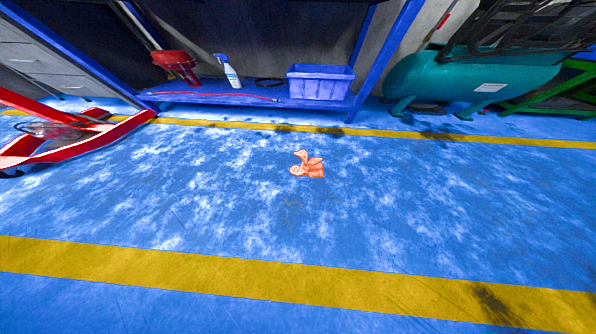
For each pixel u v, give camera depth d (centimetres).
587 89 104.7
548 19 52.2
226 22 87.1
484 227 46.8
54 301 32.7
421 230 45.7
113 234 43.1
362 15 79.2
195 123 90.4
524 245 43.1
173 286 34.9
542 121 101.7
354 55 94.3
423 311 32.7
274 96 88.1
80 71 73.4
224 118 95.9
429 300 34.0
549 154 74.9
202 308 32.4
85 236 42.6
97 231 43.6
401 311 32.6
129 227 44.6
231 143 76.4
